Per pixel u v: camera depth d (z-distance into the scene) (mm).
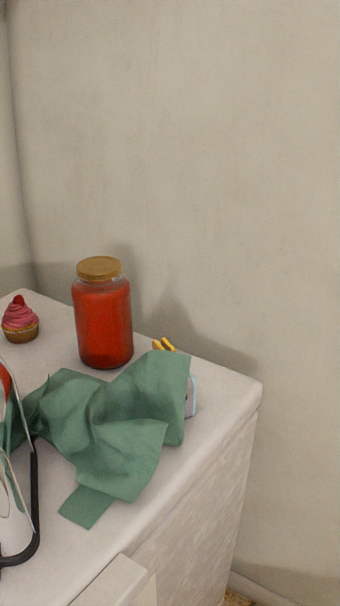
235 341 807
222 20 560
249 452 749
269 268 703
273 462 884
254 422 714
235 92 604
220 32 571
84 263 658
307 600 1034
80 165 835
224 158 663
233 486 739
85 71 730
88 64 720
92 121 772
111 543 454
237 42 565
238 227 703
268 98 581
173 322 875
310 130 569
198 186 711
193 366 713
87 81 738
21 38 774
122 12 637
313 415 776
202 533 686
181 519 583
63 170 866
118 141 760
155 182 755
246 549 1077
